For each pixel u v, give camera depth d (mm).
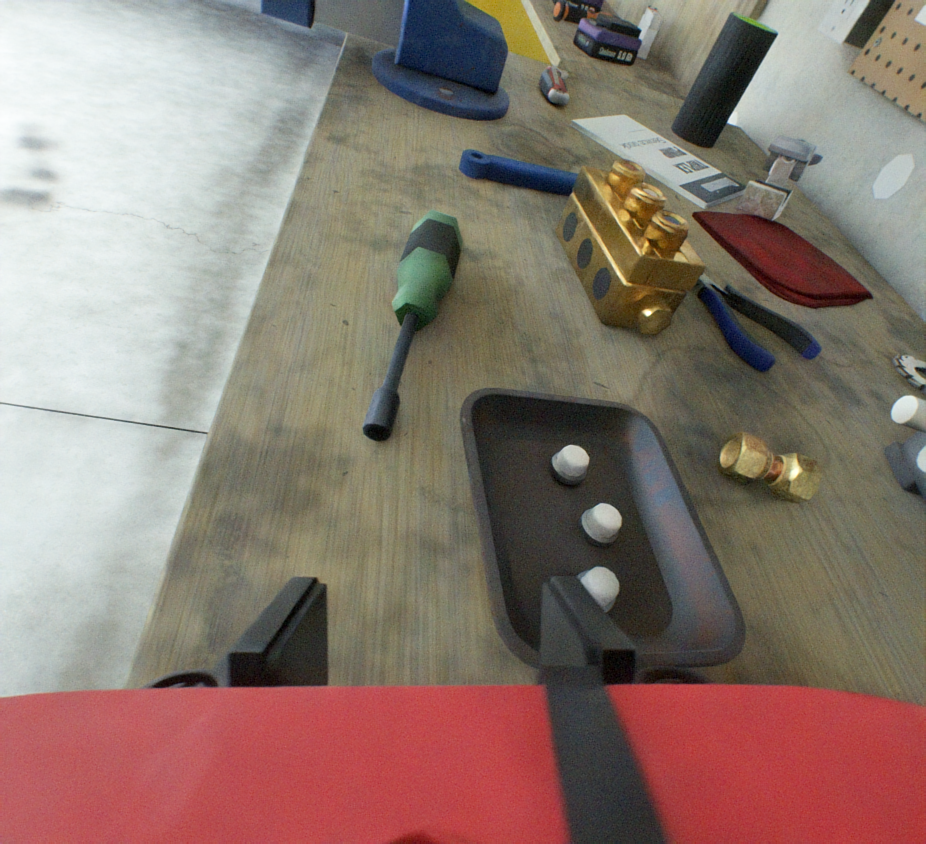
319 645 113
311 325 334
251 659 82
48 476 1165
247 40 3091
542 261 462
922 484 366
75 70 2335
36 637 971
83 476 1187
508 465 289
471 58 617
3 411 1233
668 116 892
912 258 647
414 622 232
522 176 537
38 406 1265
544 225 508
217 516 239
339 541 247
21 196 1720
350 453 280
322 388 303
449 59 617
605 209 422
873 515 363
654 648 237
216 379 1460
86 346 1413
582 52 1110
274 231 1965
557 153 640
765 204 651
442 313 377
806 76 853
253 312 328
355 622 225
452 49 610
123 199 1850
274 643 88
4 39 2345
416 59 615
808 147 634
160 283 1637
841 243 714
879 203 700
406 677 217
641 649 235
